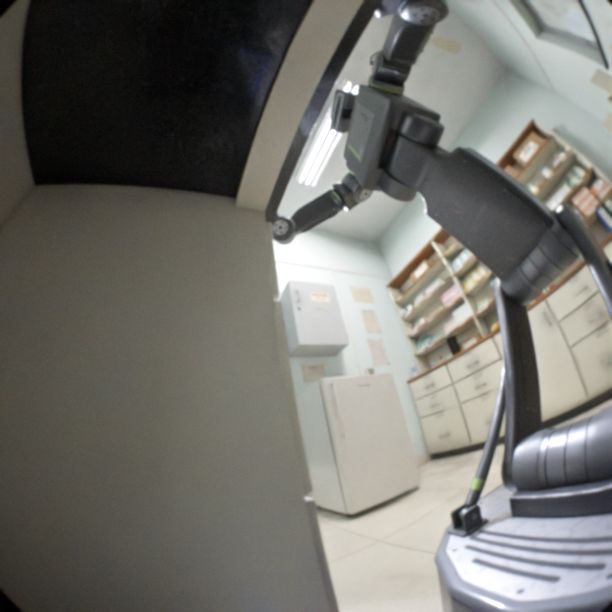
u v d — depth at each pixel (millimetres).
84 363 192
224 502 183
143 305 262
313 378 2039
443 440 1857
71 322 204
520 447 272
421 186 542
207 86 261
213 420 229
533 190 1409
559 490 154
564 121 1037
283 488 214
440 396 1990
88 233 271
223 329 293
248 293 338
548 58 653
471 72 1523
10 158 152
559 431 214
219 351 275
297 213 819
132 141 292
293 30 210
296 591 141
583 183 980
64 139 224
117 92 211
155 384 222
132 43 156
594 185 888
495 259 477
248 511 186
